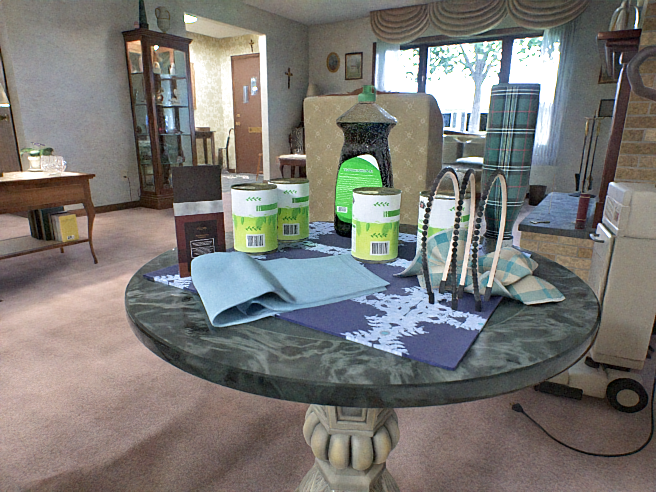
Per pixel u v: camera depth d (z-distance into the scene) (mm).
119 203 4571
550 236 2611
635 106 2254
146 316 473
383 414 697
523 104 614
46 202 2471
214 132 8095
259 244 683
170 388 1469
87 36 4056
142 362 1629
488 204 673
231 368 374
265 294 497
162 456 1166
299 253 704
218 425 1289
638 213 1253
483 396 365
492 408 1380
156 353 429
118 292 2312
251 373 367
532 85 609
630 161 2316
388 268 633
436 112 2204
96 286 2395
